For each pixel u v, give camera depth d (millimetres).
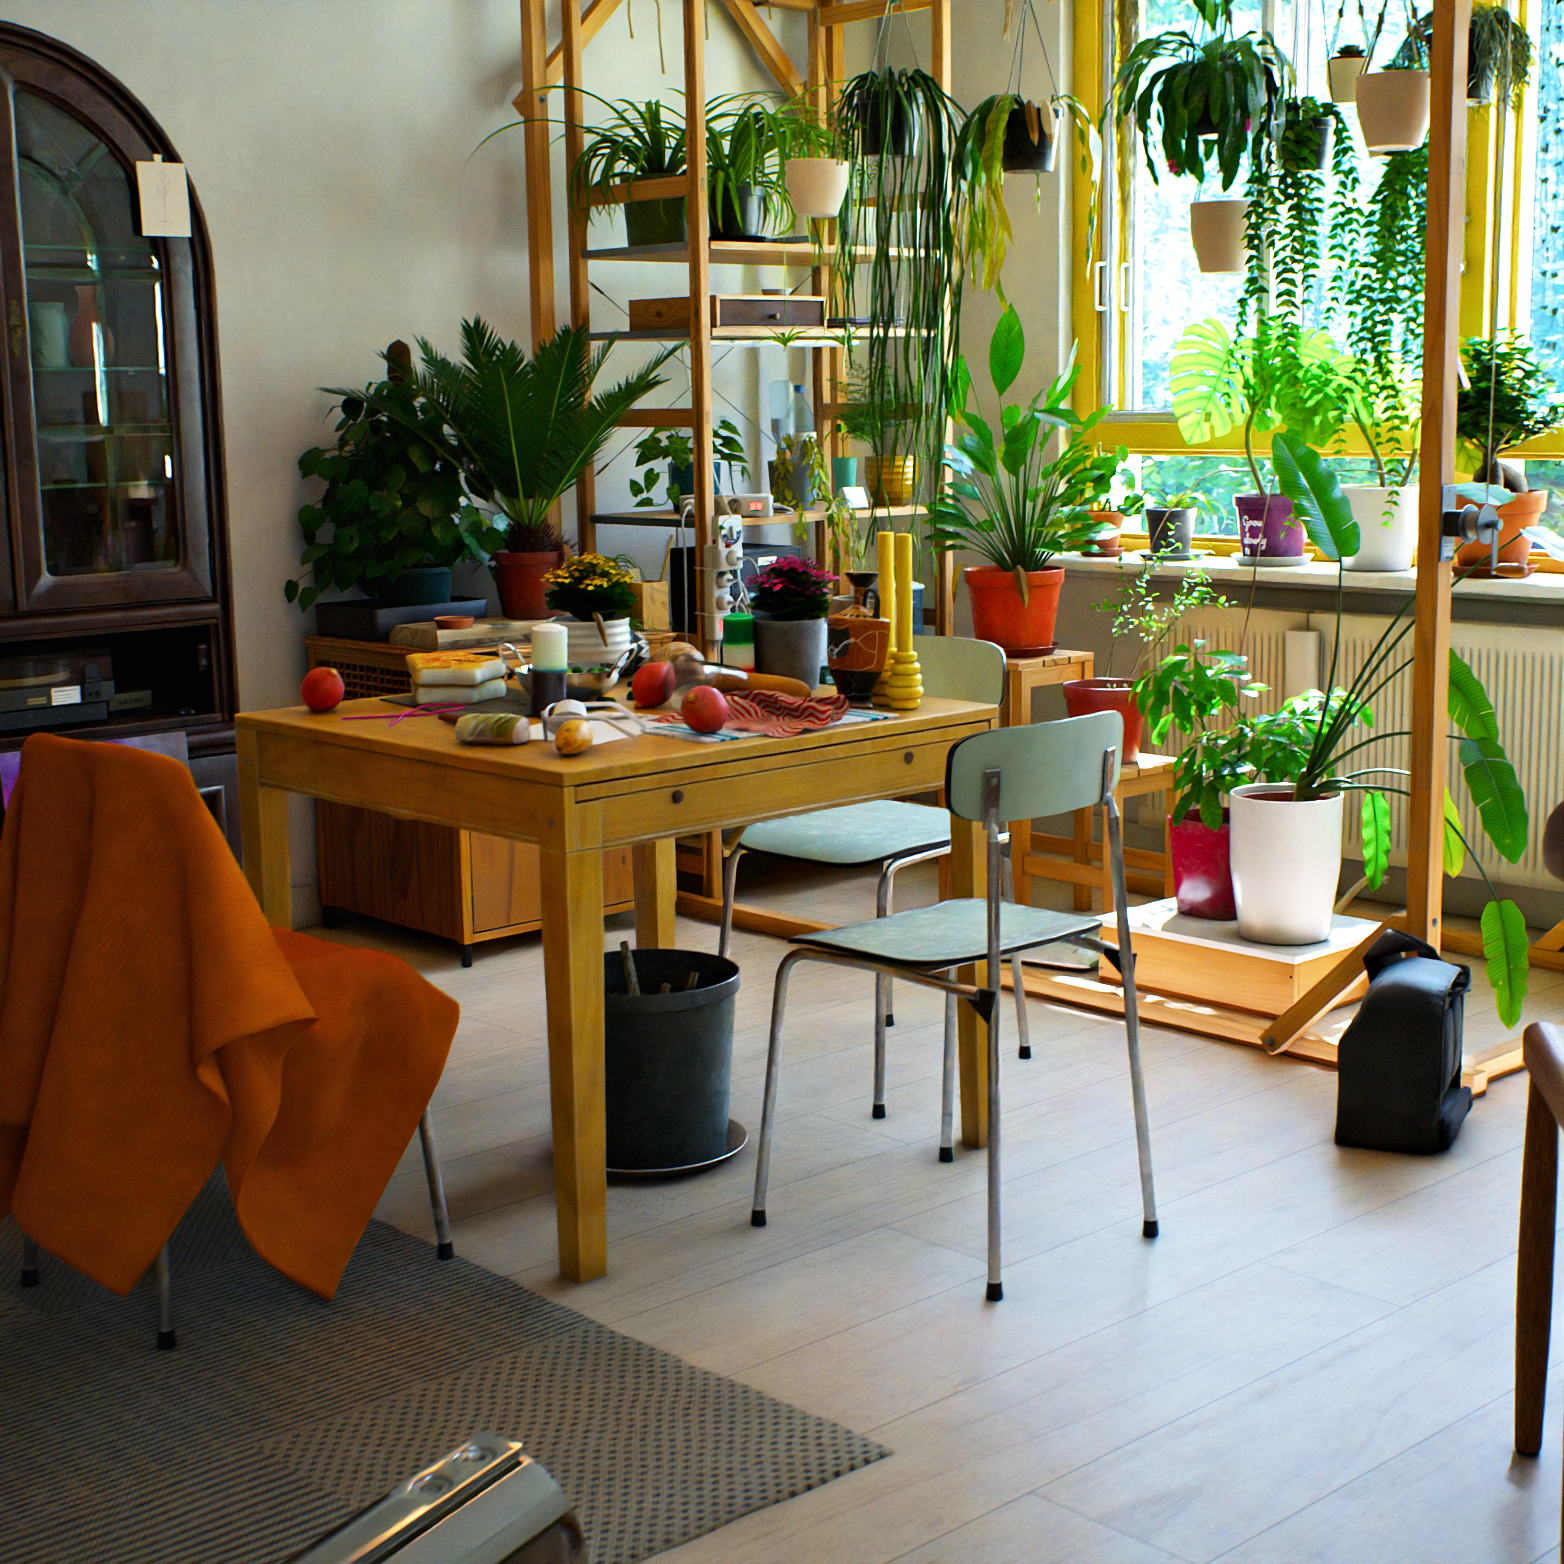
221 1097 3035
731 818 3468
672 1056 3777
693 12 5346
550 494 5306
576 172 5706
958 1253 3463
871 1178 3797
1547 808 5243
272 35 5339
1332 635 5597
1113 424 6230
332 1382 3035
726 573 5526
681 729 3594
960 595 6651
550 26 5856
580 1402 2962
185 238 4793
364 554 5373
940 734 3752
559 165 5922
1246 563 5703
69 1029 3077
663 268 6187
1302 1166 3818
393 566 5379
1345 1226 3545
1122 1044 4538
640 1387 3003
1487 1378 3000
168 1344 3145
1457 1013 3938
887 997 4679
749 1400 2959
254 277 5377
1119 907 3430
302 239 5450
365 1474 2775
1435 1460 2776
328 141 5468
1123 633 6233
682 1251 3490
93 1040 3073
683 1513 2665
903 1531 2626
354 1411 2947
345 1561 1756
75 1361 3115
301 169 5428
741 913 5566
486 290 5815
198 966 3001
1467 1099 3983
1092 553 6073
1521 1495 2685
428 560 5676
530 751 3428
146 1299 3325
